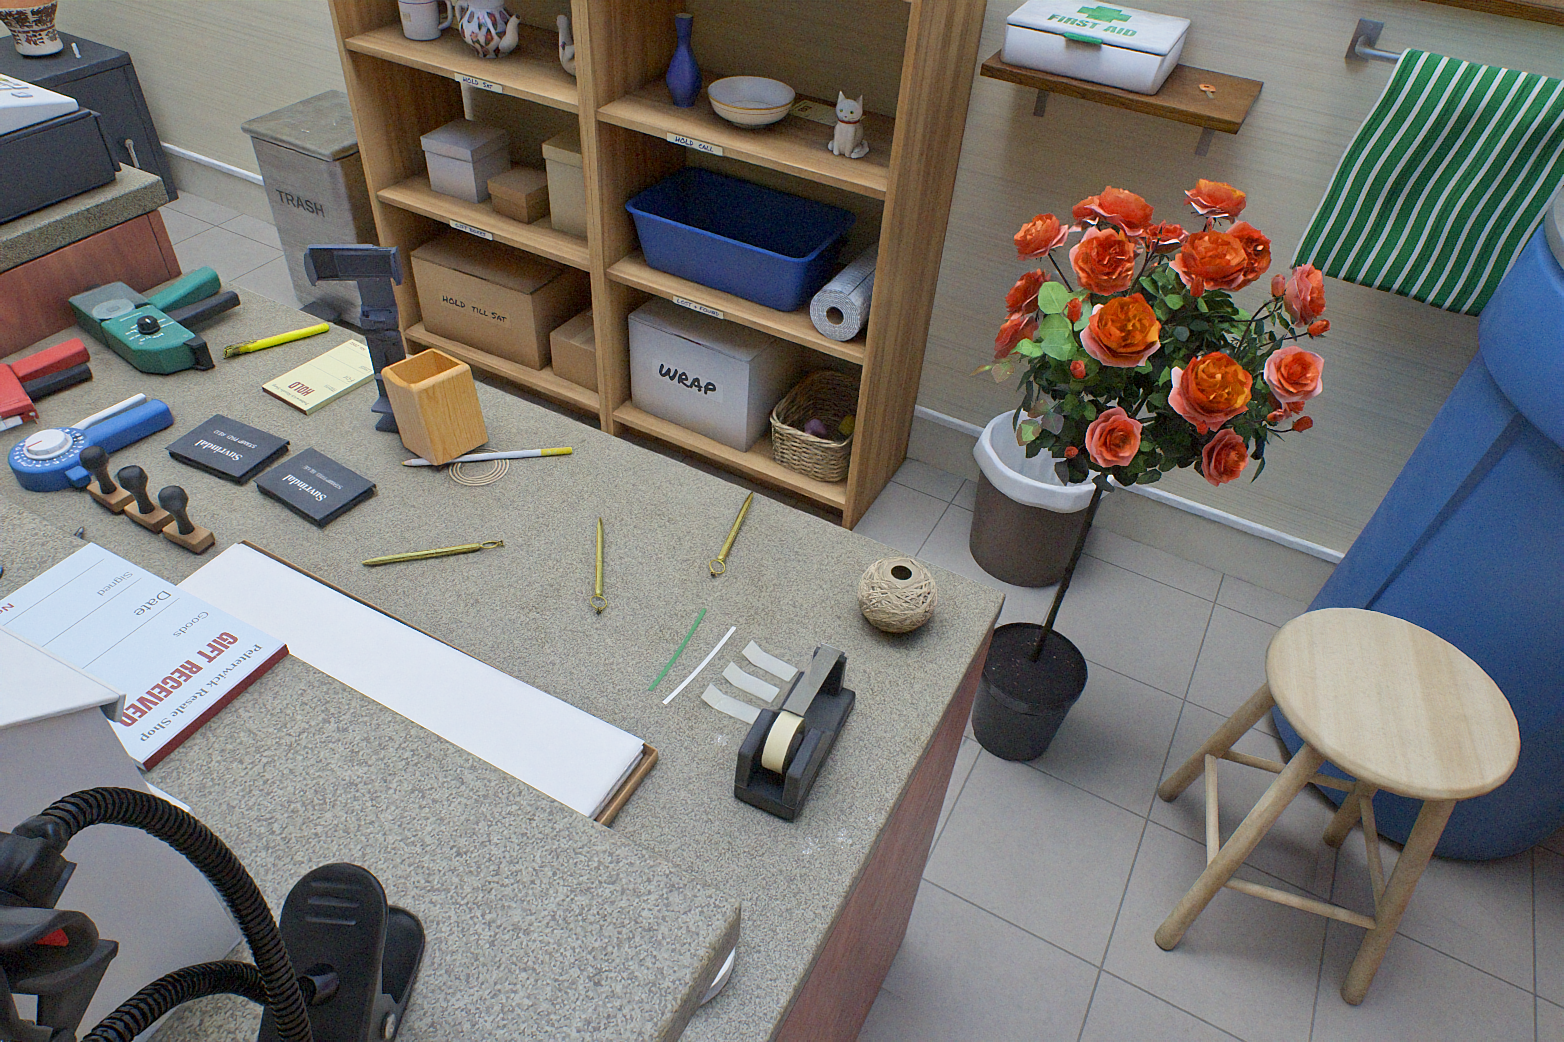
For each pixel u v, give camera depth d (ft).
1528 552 4.559
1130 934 5.416
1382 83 5.399
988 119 6.497
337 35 7.176
